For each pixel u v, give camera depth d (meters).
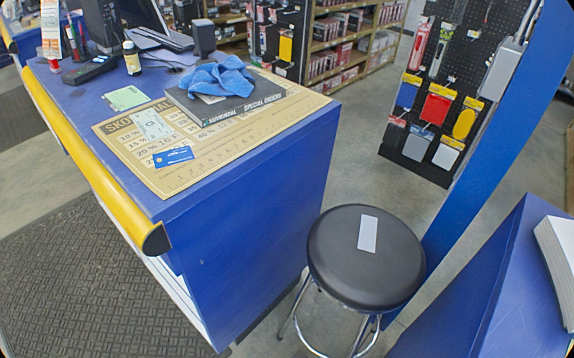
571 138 2.691
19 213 1.693
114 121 0.717
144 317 1.303
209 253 0.701
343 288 0.707
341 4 2.468
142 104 0.791
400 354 0.899
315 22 2.505
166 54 1.090
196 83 0.787
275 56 2.602
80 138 0.699
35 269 1.418
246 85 0.789
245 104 0.763
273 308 1.376
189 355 1.194
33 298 1.297
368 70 3.525
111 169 0.585
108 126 0.699
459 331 0.494
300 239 1.170
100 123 0.708
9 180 1.907
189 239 0.614
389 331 1.322
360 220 0.861
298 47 2.384
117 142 0.651
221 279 0.816
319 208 1.162
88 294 1.355
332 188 2.035
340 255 0.767
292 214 0.979
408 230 0.843
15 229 1.598
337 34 2.670
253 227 0.809
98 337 1.206
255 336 1.282
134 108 0.769
